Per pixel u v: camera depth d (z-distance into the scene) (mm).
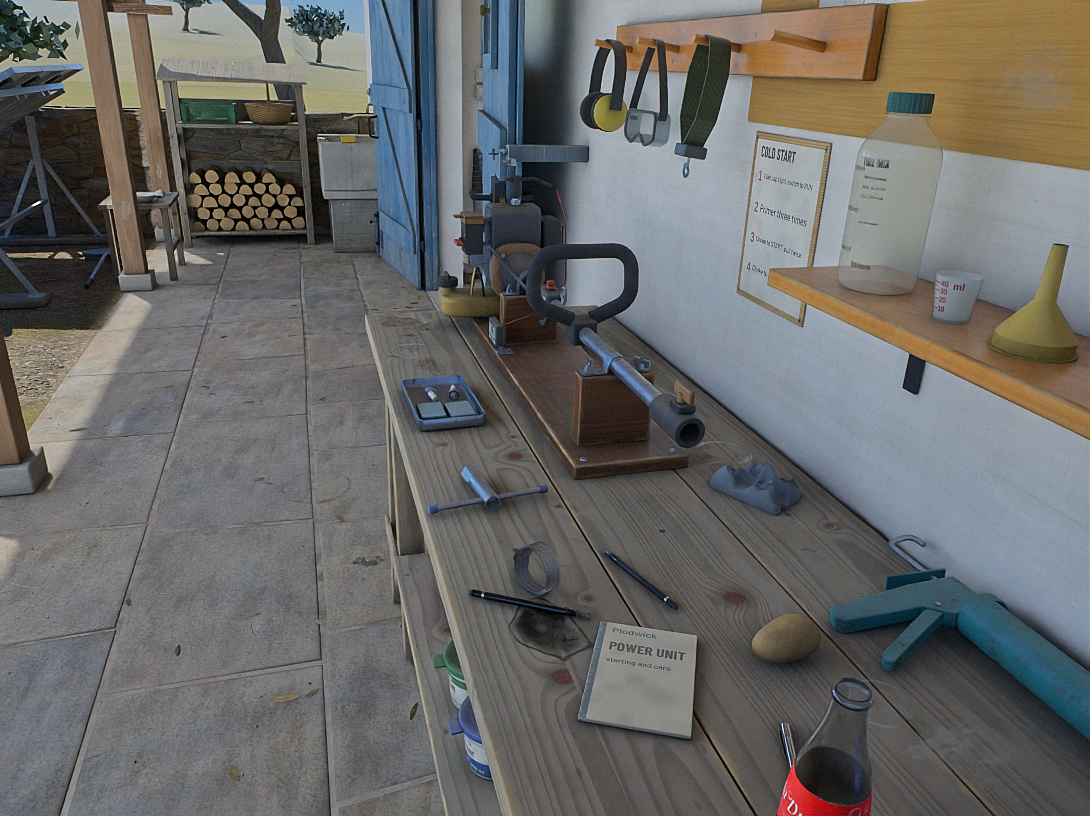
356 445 3141
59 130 6021
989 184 901
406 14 4700
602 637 871
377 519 2643
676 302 1693
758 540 1078
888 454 1097
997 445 919
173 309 4703
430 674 1547
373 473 2935
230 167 6419
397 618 2183
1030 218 853
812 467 1270
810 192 1212
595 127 1829
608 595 953
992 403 921
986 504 941
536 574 987
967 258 939
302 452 3070
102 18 4465
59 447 3032
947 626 923
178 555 2411
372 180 6062
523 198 2284
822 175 1181
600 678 813
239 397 3537
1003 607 865
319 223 6803
